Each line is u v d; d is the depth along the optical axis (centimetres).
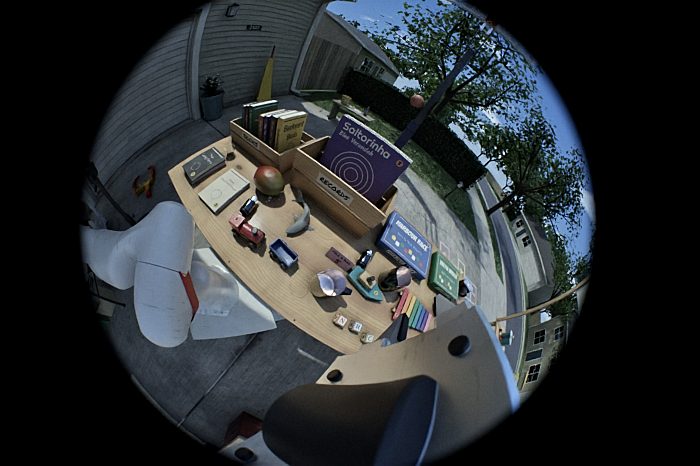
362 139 50.7
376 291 51.3
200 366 47.6
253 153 60.9
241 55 114.7
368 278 48.3
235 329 36.2
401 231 67.1
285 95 283.4
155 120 80.5
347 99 231.2
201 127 146.7
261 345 79.2
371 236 66.2
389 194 62.4
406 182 253.2
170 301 10.7
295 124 53.9
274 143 57.7
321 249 54.8
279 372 72.3
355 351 40.4
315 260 52.0
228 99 176.5
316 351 90.7
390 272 51.9
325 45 222.6
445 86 127.0
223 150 58.5
